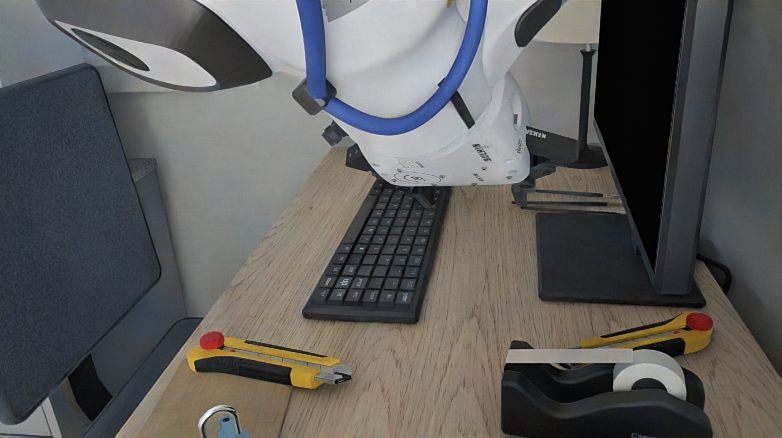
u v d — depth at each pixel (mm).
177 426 566
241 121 1379
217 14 219
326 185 1133
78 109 1000
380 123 243
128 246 1100
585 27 991
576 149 399
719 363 608
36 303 882
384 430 551
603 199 997
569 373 554
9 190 851
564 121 1280
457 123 294
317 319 723
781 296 671
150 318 1415
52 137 941
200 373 636
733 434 522
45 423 1114
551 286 736
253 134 1387
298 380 600
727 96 823
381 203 982
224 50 232
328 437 547
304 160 1394
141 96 1389
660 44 531
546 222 902
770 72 698
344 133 312
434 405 577
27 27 1090
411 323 702
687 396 516
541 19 300
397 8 207
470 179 403
